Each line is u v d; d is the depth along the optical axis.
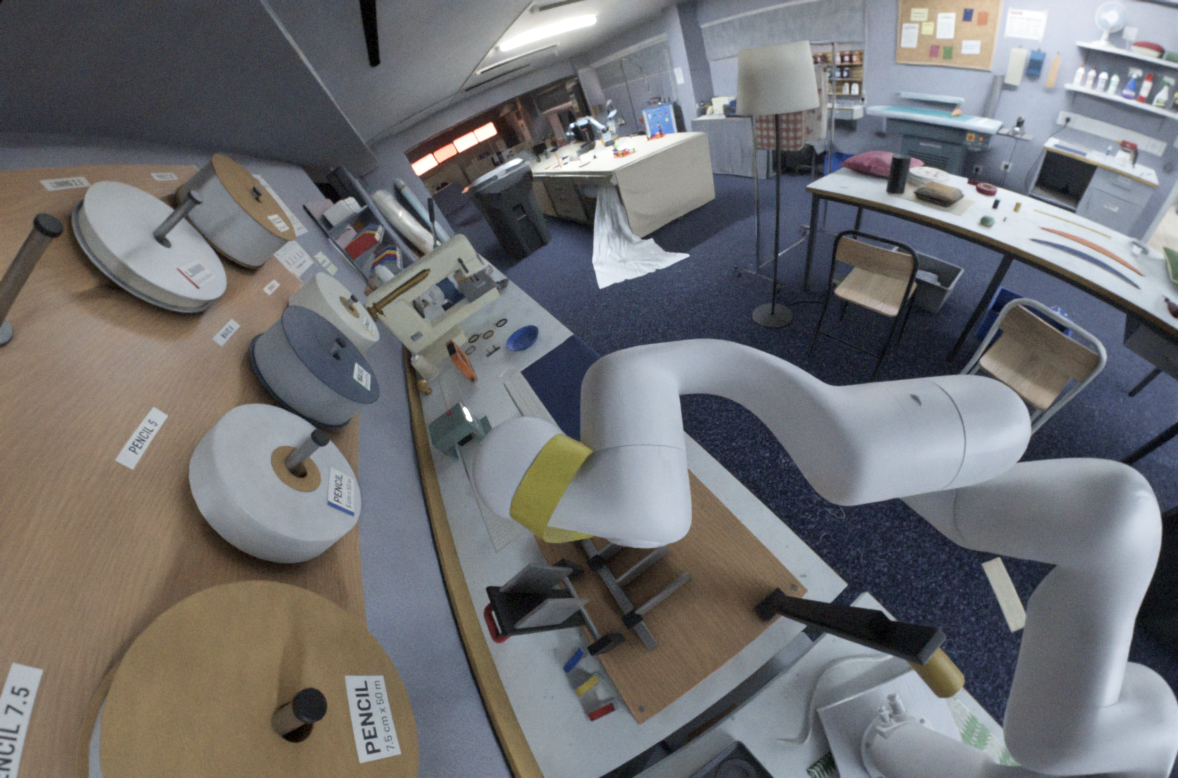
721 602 0.493
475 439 0.937
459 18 1.305
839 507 1.280
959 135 1.621
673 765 0.402
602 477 0.189
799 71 0.870
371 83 1.612
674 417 0.208
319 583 0.337
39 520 0.084
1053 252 0.757
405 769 0.191
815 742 0.361
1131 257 0.582
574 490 0.192
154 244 0.251
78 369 0.148
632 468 0.185
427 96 2.913
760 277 2.230
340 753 0.159
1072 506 0.120
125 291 0.222
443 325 1.298
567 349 1.051
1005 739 0.133
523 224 3.833
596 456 0.196
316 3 0.563
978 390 0.154
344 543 0.424
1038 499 0.145
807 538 1.257
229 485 0.236
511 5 1.421
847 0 1.633
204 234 0.387
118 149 0.235
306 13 0.580
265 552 0.265
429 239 4.271
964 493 0.218
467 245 1.147
